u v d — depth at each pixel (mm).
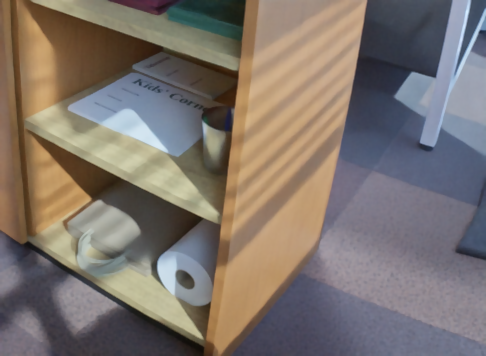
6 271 1241
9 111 1090
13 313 1126
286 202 1034
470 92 2121
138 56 1358
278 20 798
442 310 1130
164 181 951
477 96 2090
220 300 914
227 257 879
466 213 1449
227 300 935
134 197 1302
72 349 1050
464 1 1576
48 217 1234
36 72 1108
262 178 902
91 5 947
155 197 1305
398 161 1698
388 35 2011
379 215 1462
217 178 963
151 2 916
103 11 925
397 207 1491
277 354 1050
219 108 1003
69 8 955
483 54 2463
